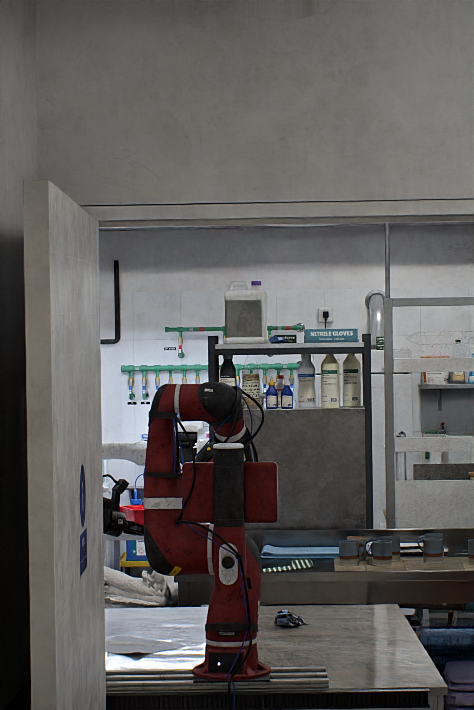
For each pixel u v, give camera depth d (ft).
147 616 17.640
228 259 33.571
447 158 11.068
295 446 24.283
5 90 10.043
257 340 24.518
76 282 9.488
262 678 13.974
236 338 24.562
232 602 14.058
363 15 11.082
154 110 11.156
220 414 14.472
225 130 11.136
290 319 33.501
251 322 24.536
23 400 10.514
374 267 33.433
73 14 11.174
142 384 33.386
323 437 24.262
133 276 33.667
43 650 8.143
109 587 22.463
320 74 11.101
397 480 24.316
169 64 11.148
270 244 33.526
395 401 31.407
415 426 33.410
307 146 11.111
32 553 8.137
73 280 9.307
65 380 8.776
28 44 10.881
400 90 11.077
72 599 8.986
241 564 14.071
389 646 15.764
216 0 11.127
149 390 33.656
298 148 11.114
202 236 33.590
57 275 8.445
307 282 33.501
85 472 9.872
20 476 10.371
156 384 33.372
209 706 13.840
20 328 10.443
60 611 8.356
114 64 11.165
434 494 24.221
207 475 14.298
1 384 9.787
